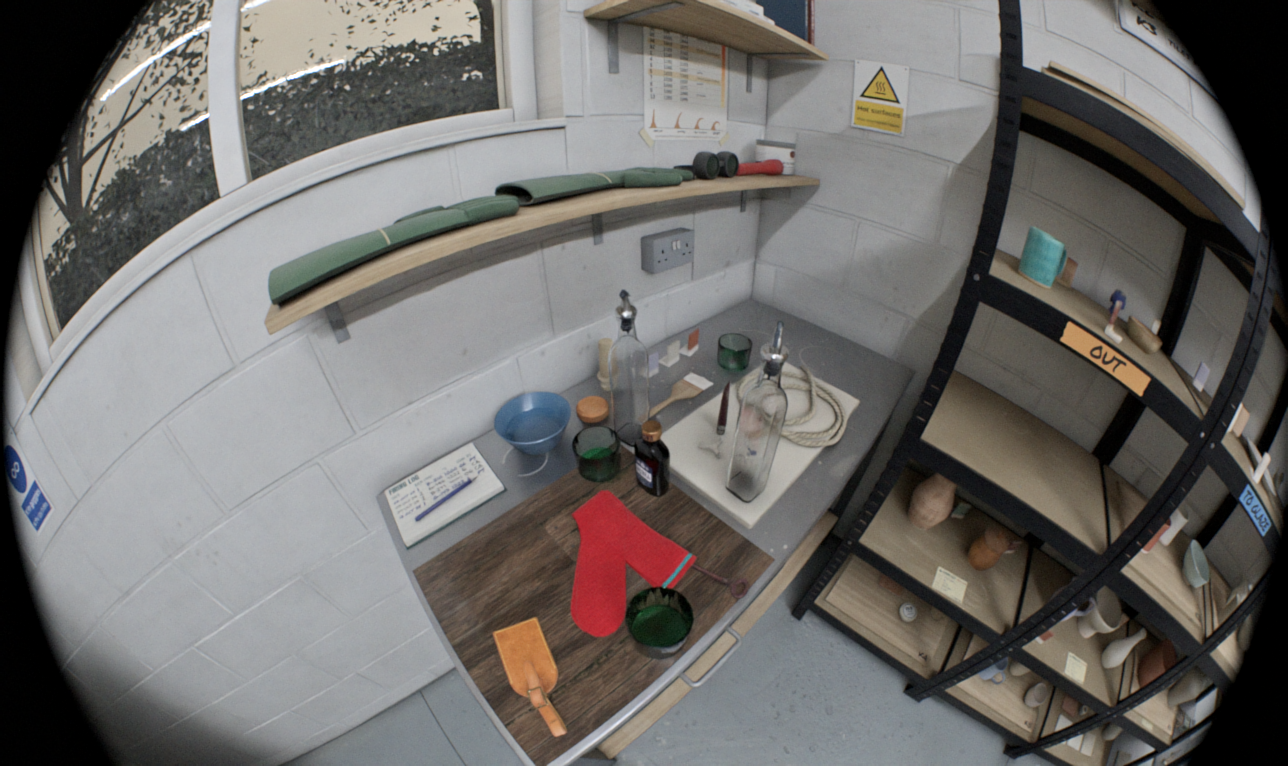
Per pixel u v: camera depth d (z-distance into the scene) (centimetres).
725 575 55.7
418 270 56.8
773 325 116.5
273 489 49.9
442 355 67.3
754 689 108.9
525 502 66.7
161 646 26.4
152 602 26.4
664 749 94.2
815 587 112.7
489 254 65.1
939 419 72.7
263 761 51.5
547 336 83.1
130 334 20.2
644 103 68.6
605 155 70.2
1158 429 39.9
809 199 100.5
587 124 63.7
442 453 76.5
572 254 77.4
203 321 31.5
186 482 34.5
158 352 25.8
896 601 112.4
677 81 70.3
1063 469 57.4
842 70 71.1
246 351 39.3
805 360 101.3
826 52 70.5
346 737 80.2
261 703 52.4
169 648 28.6
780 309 127.7
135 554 23.8
